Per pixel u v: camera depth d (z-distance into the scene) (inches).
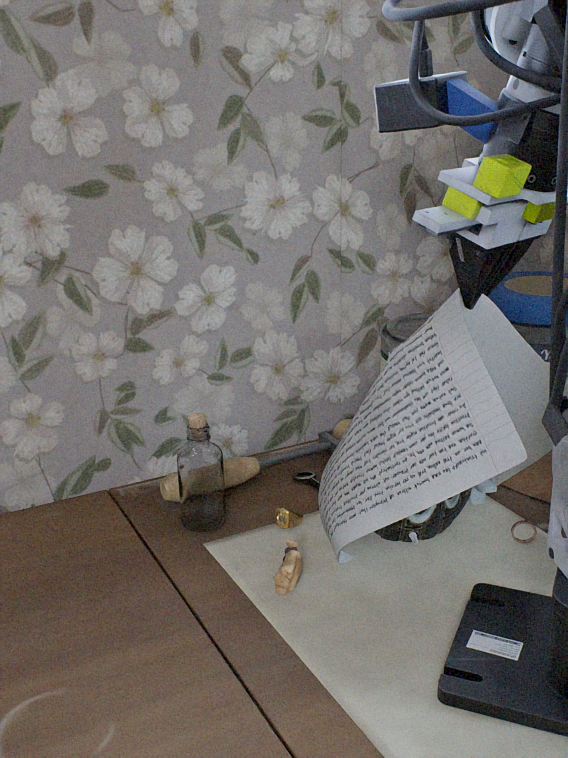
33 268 31.34
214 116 32.59
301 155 34.63
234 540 30.07
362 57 34.52
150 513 31.91
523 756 21.01
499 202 22.97
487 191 22.55
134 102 31.14
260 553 29.29
